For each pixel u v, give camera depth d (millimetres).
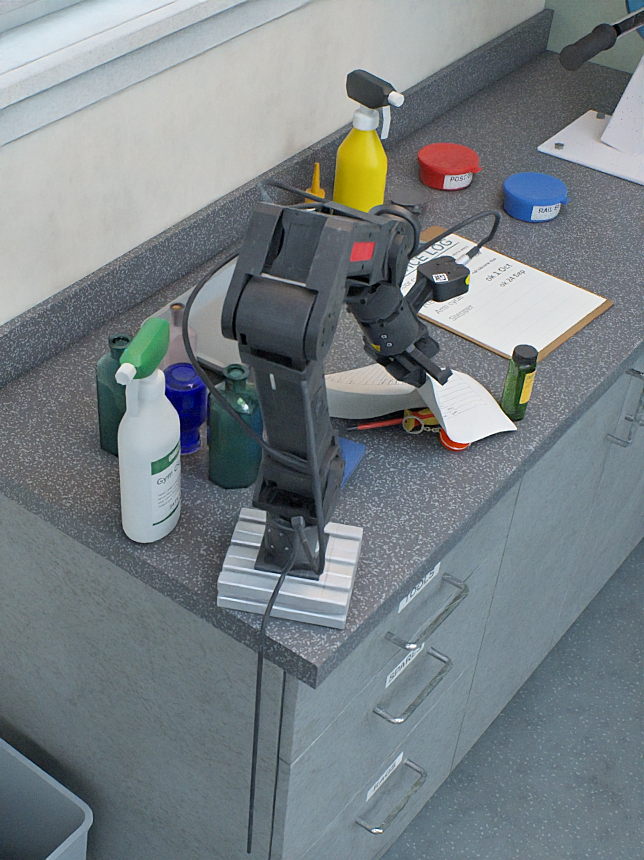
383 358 1377
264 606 1280
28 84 1388
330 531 1331
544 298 1748
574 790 2135
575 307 1731
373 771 1660
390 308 1280
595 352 1656
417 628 1527
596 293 1768
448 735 1910
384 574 1337
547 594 2017
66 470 1466
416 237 1249
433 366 1304
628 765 2175
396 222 1196
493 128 2176
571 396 1581
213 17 1617
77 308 1637
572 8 2380
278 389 1072
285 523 1246
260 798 1462
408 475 1462
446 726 1873
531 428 1531
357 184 1782
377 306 1271
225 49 1686
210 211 1783
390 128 2090
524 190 1915
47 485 1446
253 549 1318
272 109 1838
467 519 1414
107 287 1668
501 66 2320
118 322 1706
